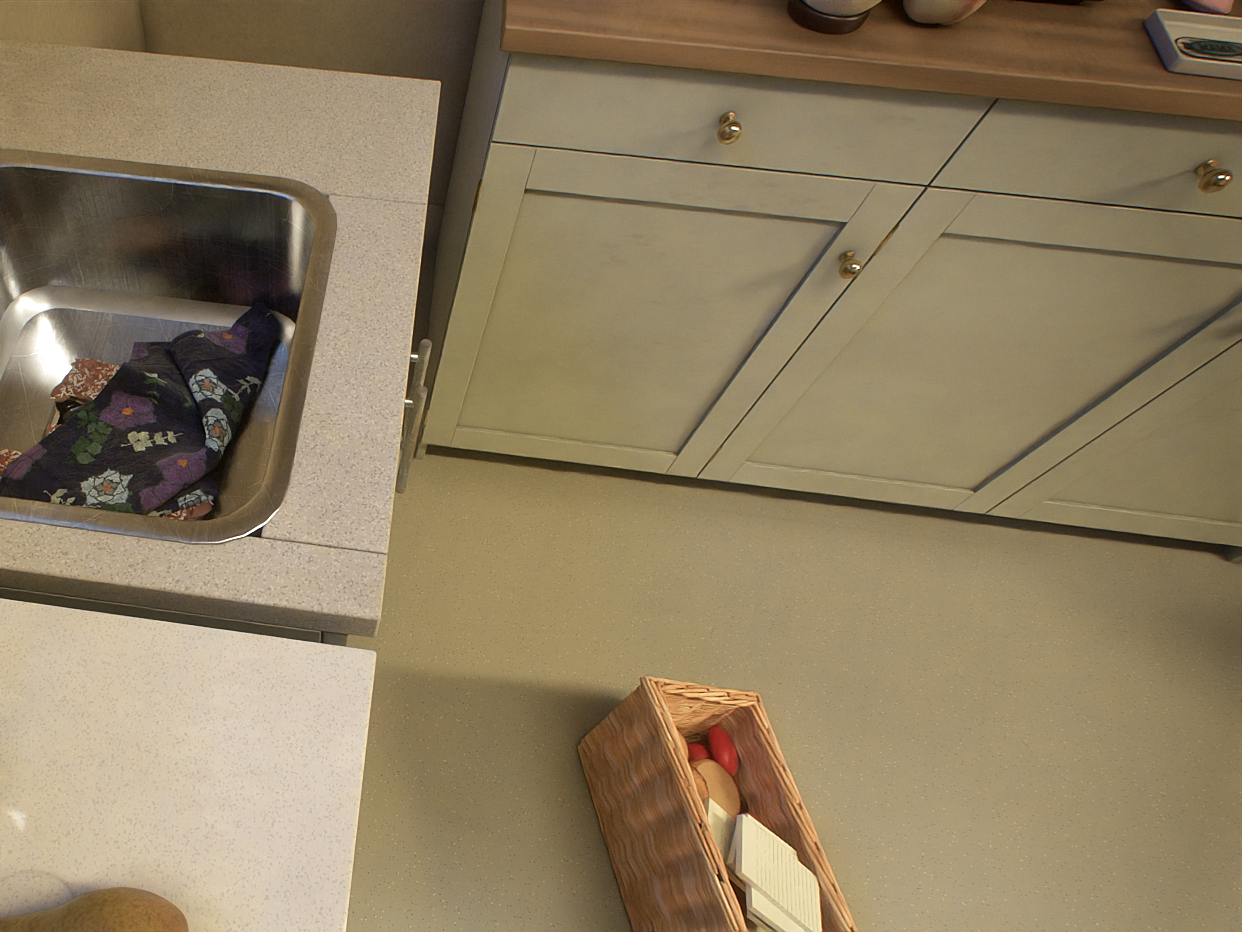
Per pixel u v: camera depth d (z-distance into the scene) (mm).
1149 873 1327
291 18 1568
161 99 796
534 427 1530
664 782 1119
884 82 891
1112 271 1076
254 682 515
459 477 1674
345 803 480
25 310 863
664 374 1360
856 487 1536
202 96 799
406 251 699
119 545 560
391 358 642
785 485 1562
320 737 499
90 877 459
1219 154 921
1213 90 856
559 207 1111
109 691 511
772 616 1534
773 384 1334
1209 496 1428
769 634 1517
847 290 1153
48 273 854
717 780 1286
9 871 460
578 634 1512
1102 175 960
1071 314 1143
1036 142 938
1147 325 1141
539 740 1417
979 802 1377
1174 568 1594
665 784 1111
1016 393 1285
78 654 522
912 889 1310
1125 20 916
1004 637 1520
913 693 1466
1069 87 869
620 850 1287
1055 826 1360
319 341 650
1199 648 1515
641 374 1368
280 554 558
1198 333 1131
